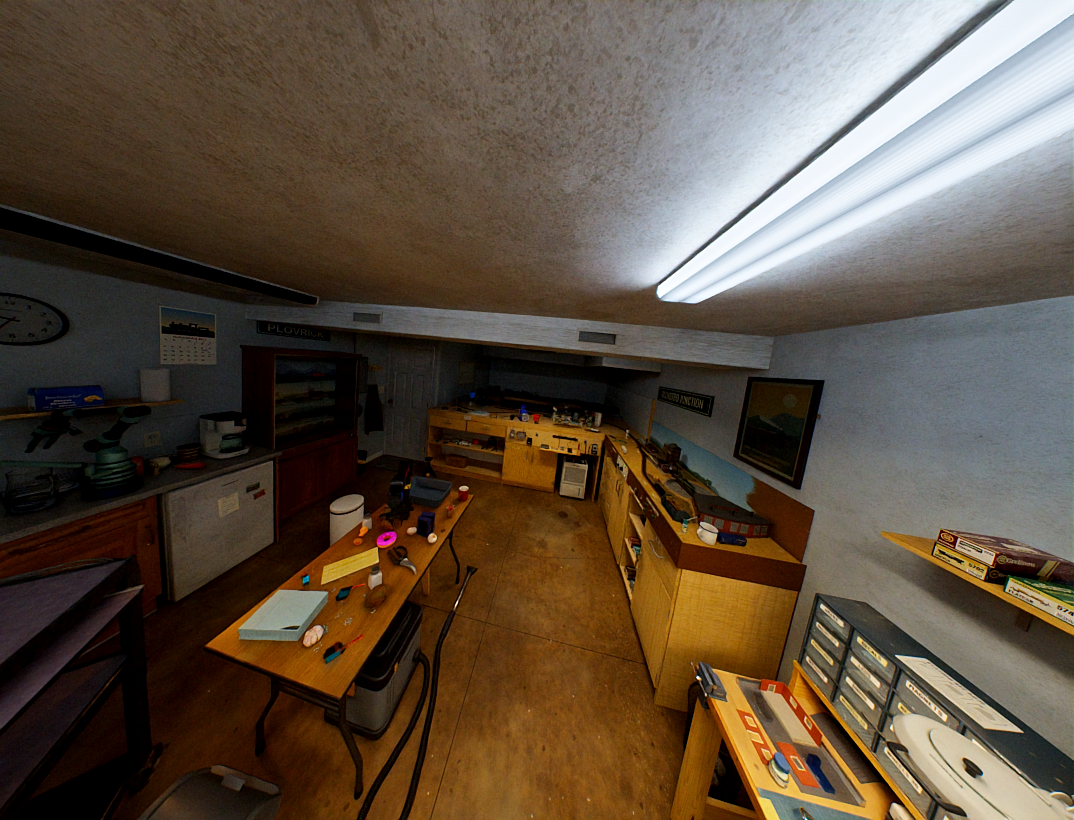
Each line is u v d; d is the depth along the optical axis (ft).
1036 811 1.057
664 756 3.518
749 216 1.370
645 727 3.808
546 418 12.255
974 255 1.546
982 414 2.227
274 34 0.814
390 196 1.664
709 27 0.693
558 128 1.059
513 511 9.309
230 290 6.009
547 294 3.633
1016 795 1.098
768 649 3.748
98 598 2.215
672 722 3.893
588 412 15.335
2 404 3.686
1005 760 1.409
